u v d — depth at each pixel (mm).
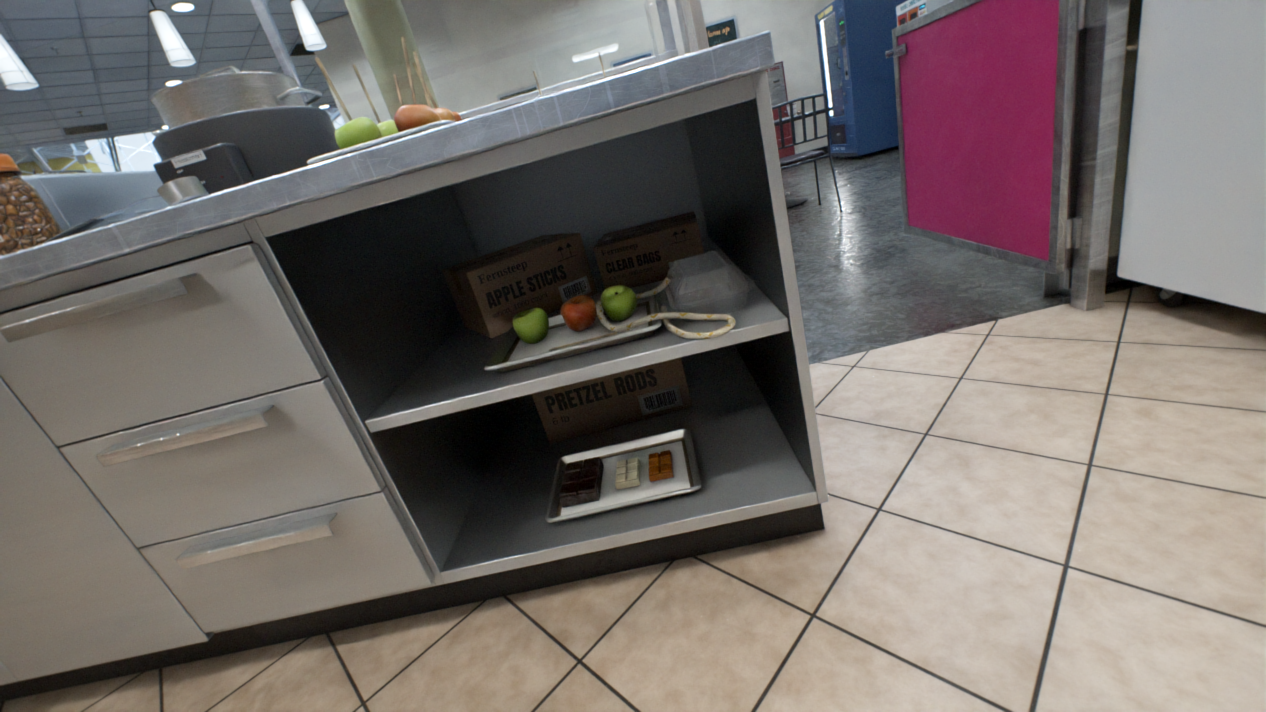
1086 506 935
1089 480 986
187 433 816
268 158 931
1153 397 1150
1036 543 892
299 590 985
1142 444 1034
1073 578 818
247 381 821
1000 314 1698
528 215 1605
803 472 995
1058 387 1270
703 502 990
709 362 1583
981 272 2068
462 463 1203
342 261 933
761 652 839
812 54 7637
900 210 3389
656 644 902
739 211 1013
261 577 972
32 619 1005
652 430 1292
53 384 819
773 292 885
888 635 811
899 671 757
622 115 702
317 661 1070
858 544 988
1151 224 1371
